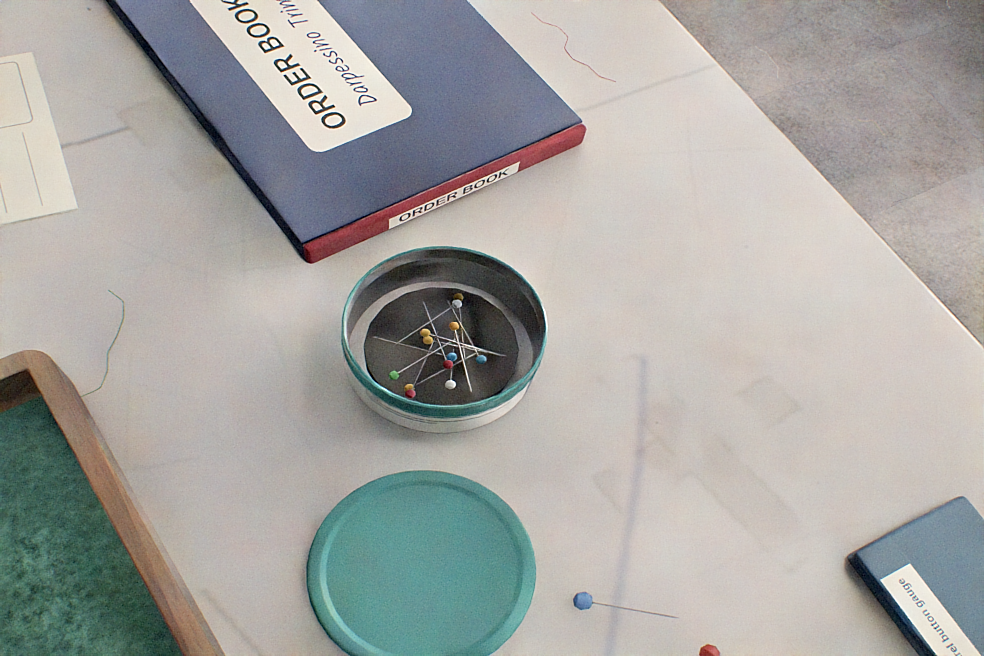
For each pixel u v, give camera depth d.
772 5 1.805
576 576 0.376
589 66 0.503
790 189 0.478
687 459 0.404
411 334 0.403
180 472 0.379
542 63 0.501
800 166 0.486
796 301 0.447
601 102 0.493
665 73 0.507
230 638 0.352
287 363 0.406
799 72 1.730
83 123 0.453
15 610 0.342
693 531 0.389
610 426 0.408
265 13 0.477
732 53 1.735
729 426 0.413
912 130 1.691
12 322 0.402
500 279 0.411
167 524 0.369
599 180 0.469
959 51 1.798
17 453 0.369
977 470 0.416
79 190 0.436
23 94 0.456
